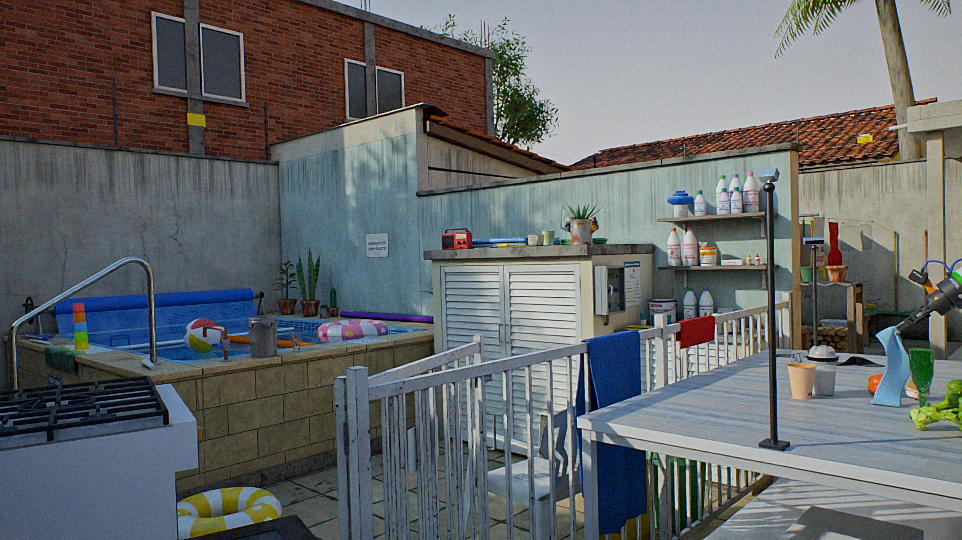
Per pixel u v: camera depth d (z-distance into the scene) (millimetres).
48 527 1840
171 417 2091
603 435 2010
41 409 2062
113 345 5849
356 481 1637
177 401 2334
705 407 2141
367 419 1650
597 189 4911
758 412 2055
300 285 7155
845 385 2416
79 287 3687
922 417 1794
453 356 2280
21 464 1807
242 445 3998
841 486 1565
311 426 4353
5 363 5994
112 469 1920
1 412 2087
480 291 4723
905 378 2115
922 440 1713
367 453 1650
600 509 2414
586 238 4150
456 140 6533
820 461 1585
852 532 1975
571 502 2327
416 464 2065
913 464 1528
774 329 1681
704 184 4344
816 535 1962
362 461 1638
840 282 5829
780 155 4009
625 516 2544
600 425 2004
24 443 1829
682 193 4292
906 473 1469
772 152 4040
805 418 1967
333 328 5278
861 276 10018
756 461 1699
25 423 1926
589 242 4161
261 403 4092
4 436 1789
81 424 1881
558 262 4224
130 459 1944
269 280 7929
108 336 6281
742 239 4185
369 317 6615
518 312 4490
